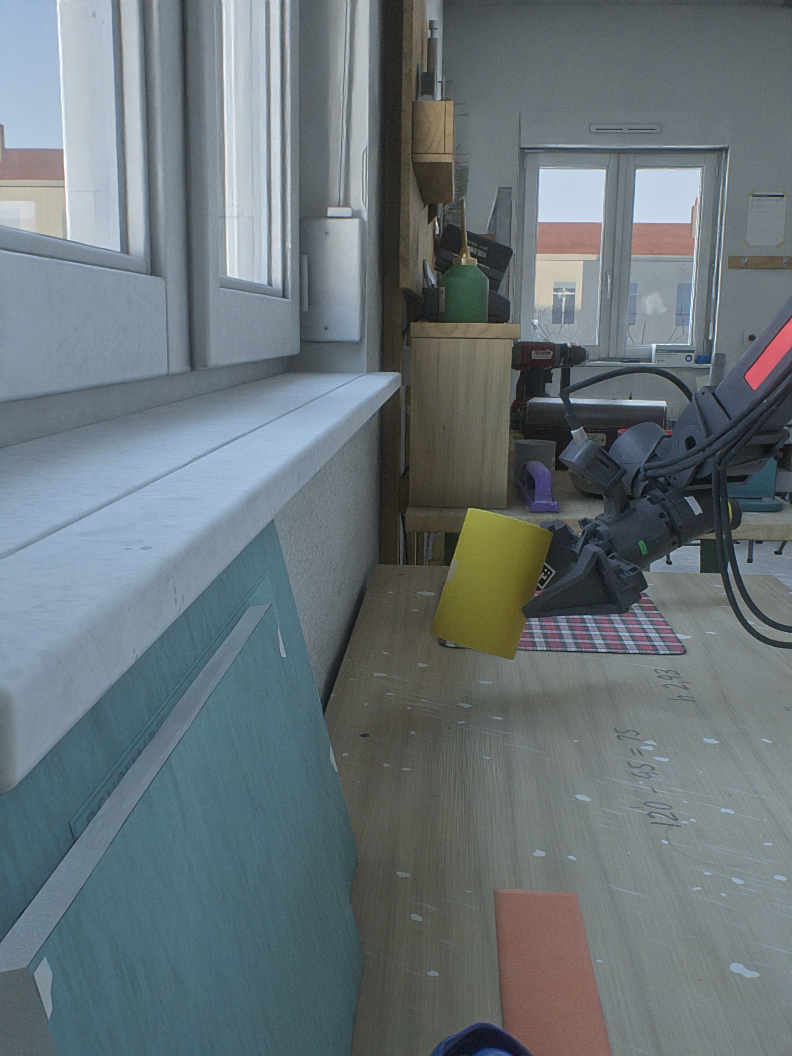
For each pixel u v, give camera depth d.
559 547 0.965
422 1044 0.487
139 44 0.677
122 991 0.262
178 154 0.737
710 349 6.254
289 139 1.224
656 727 0.881
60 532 0.302
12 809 0.253
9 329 0.466
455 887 0.625
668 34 5.840
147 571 0.259
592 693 0.962
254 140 1.211
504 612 0.874
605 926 0.586
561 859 0.659
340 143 1.306
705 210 6.084
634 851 0.671
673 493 0.913
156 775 0.316
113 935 0.264
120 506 0.346
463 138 6.011
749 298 6.084
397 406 1.663
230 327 0.921
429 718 0.894
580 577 0.864
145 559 0.269
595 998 0.522
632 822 0.710
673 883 0.633
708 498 0.908
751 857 0.665
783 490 1.632
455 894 0.617
